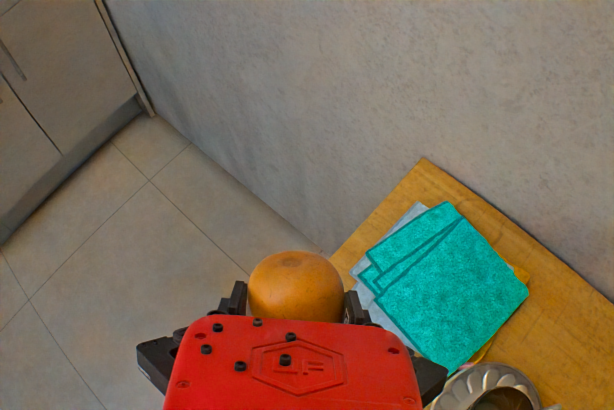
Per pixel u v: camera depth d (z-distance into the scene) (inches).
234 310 9.51
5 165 47.61
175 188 58.41
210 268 53.01
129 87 57.34
